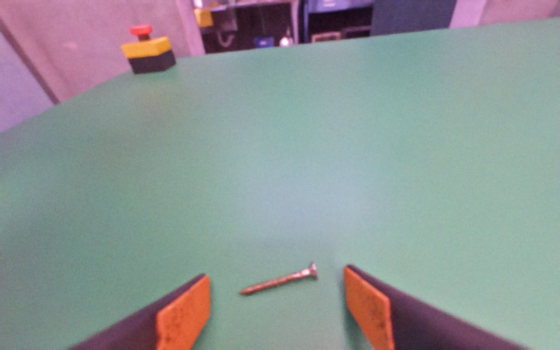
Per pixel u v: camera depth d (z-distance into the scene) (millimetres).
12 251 128
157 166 184
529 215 114
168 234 127
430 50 394
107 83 429
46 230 138
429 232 112
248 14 3334
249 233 122
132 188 164
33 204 160
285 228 123
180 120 254
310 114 234
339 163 164
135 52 442
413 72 309
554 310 82
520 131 174
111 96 357
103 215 144
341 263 104
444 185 136
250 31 3467
